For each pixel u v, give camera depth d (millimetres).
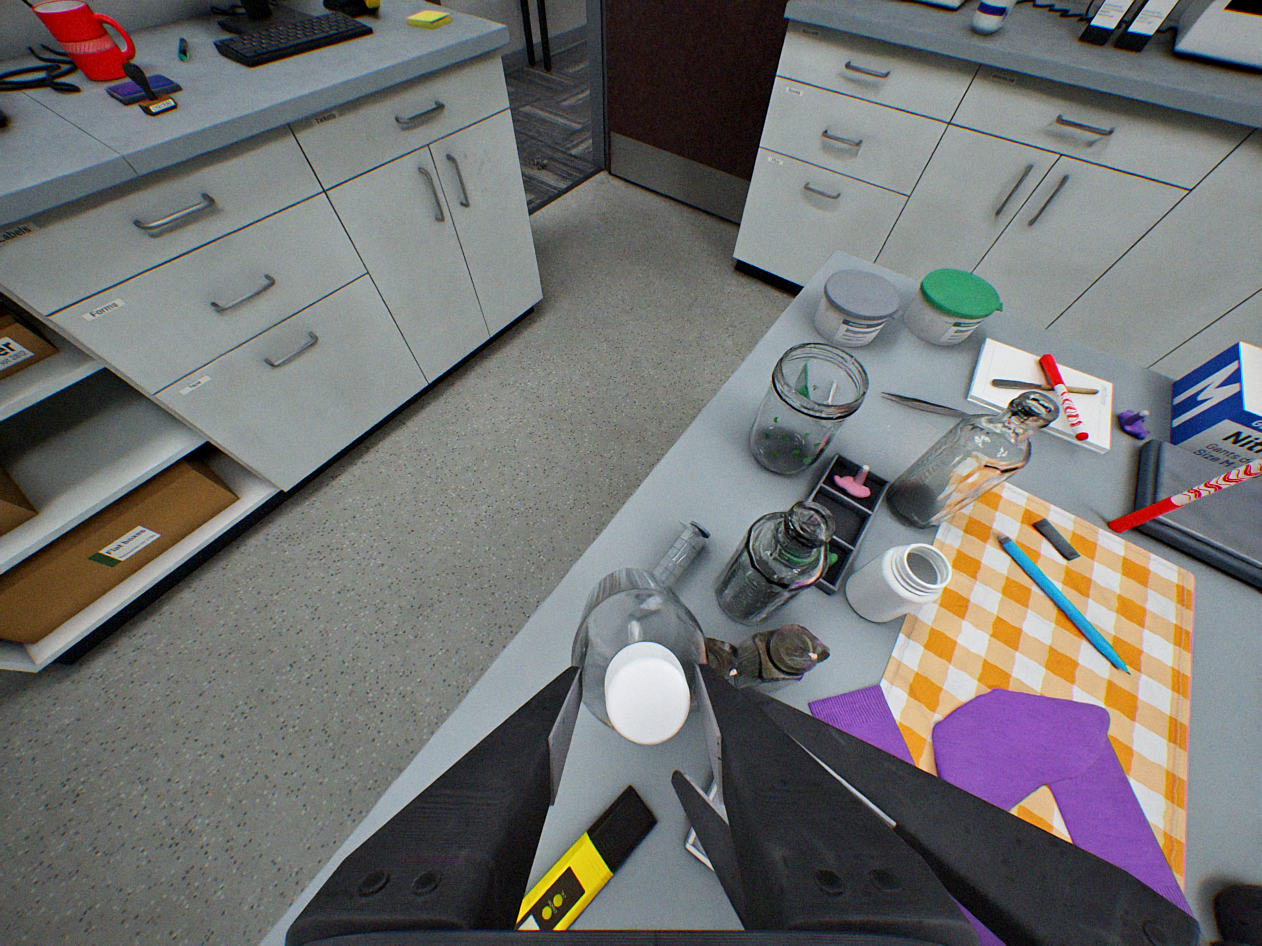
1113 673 369
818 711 347
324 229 1016
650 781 322
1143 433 497
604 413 1599
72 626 1060
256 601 1217
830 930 66
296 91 842
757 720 127
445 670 1139
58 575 1003
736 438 488
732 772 105
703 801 141
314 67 907
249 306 975
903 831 127
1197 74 1031
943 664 369
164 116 772
